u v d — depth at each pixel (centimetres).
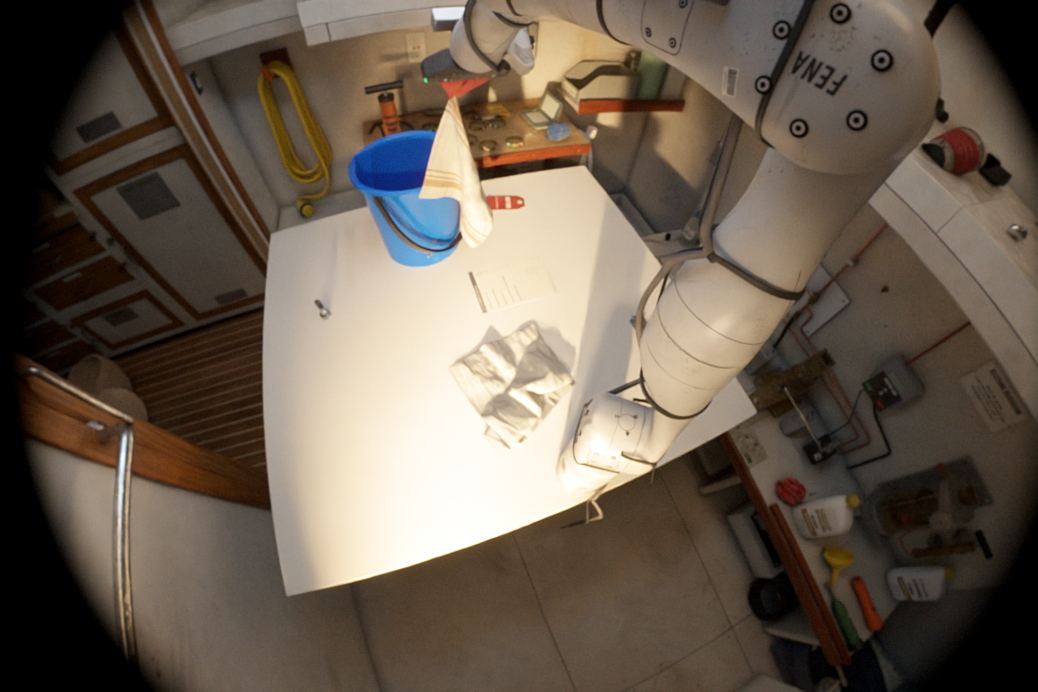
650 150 184.6
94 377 119.1
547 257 99.6
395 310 86.3
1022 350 30.6
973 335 58.5
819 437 100.9
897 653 90.7
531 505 66.0
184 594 41.2
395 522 61.5
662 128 169.6
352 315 84.4
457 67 43.7
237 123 105.3
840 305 93.2
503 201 110.7
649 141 182.7
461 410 74.8
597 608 111.8
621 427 41.9
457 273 94.0
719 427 77.5
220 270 131.0
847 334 94.1
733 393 82.4
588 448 42.5
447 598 109.6
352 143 134.4
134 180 84.3
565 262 99.3
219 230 116.9
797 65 11.7
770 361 111.2
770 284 22.2
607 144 185.0
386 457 67.9
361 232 99.4
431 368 79.2
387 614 103.8
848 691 90.1
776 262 21.7
